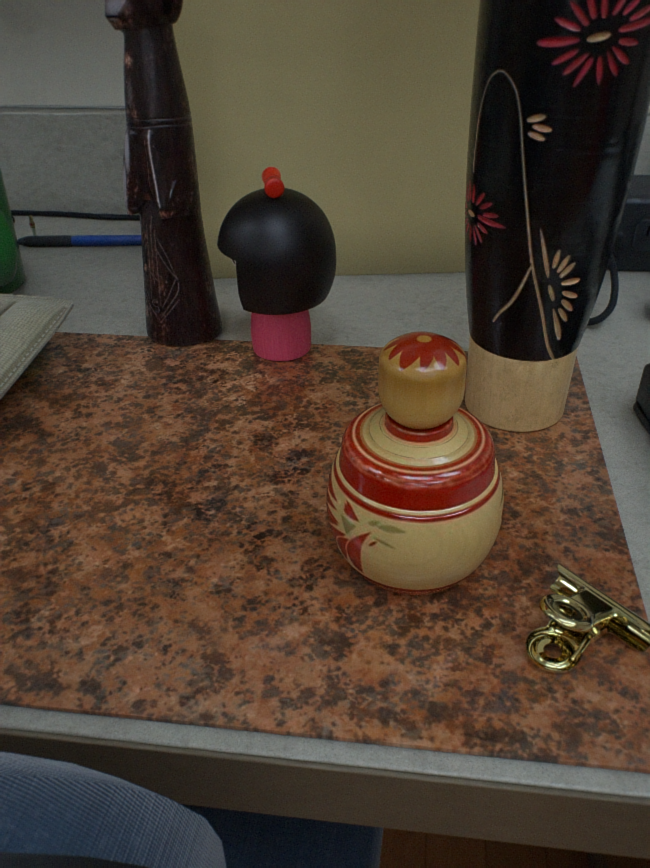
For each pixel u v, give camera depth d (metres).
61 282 0.671
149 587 0.373
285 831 0.569
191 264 0.543
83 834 0.165
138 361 0.551
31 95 0.769
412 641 0.343
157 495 0.429
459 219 0.646
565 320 0.423
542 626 0.349
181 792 0.322
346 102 0.591
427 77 0.582
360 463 0.335
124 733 0.312
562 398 0.468
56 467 0.451
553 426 0.476
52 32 0.733
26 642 0.347
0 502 0.426
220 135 0.603
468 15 0.559
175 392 0.516
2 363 0.480
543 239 0.391
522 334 0.429
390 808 0.308
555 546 0.391
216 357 0.553
